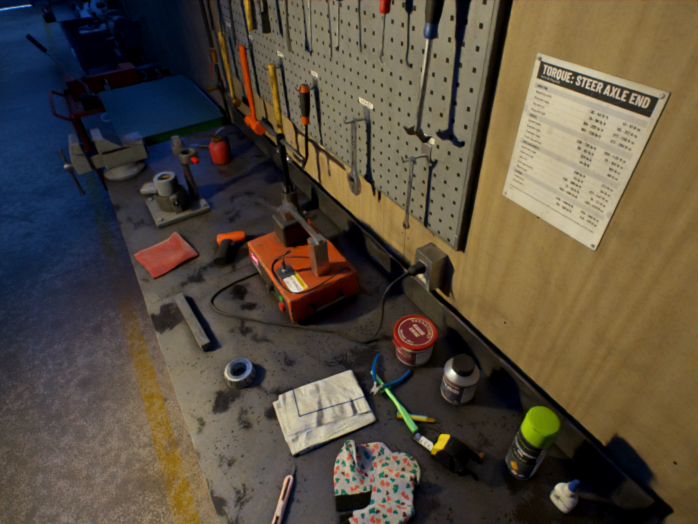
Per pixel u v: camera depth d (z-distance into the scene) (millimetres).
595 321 805
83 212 3417
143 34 4355
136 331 2466
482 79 793
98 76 3187
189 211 1749
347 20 1098
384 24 898
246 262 1527
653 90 573
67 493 1812
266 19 1407
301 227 1384
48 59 6695
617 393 824
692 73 531
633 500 852
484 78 789
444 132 940
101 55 5064
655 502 846
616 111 625
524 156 799
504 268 969
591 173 696
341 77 1233
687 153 569
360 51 1101
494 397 1094
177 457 1908
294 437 1029
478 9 743
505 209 896
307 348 1233
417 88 962
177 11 2744
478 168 919
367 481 950
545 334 935
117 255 2992
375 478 949
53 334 2475
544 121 734
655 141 597
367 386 1132
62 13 4929
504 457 980
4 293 2750
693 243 605
